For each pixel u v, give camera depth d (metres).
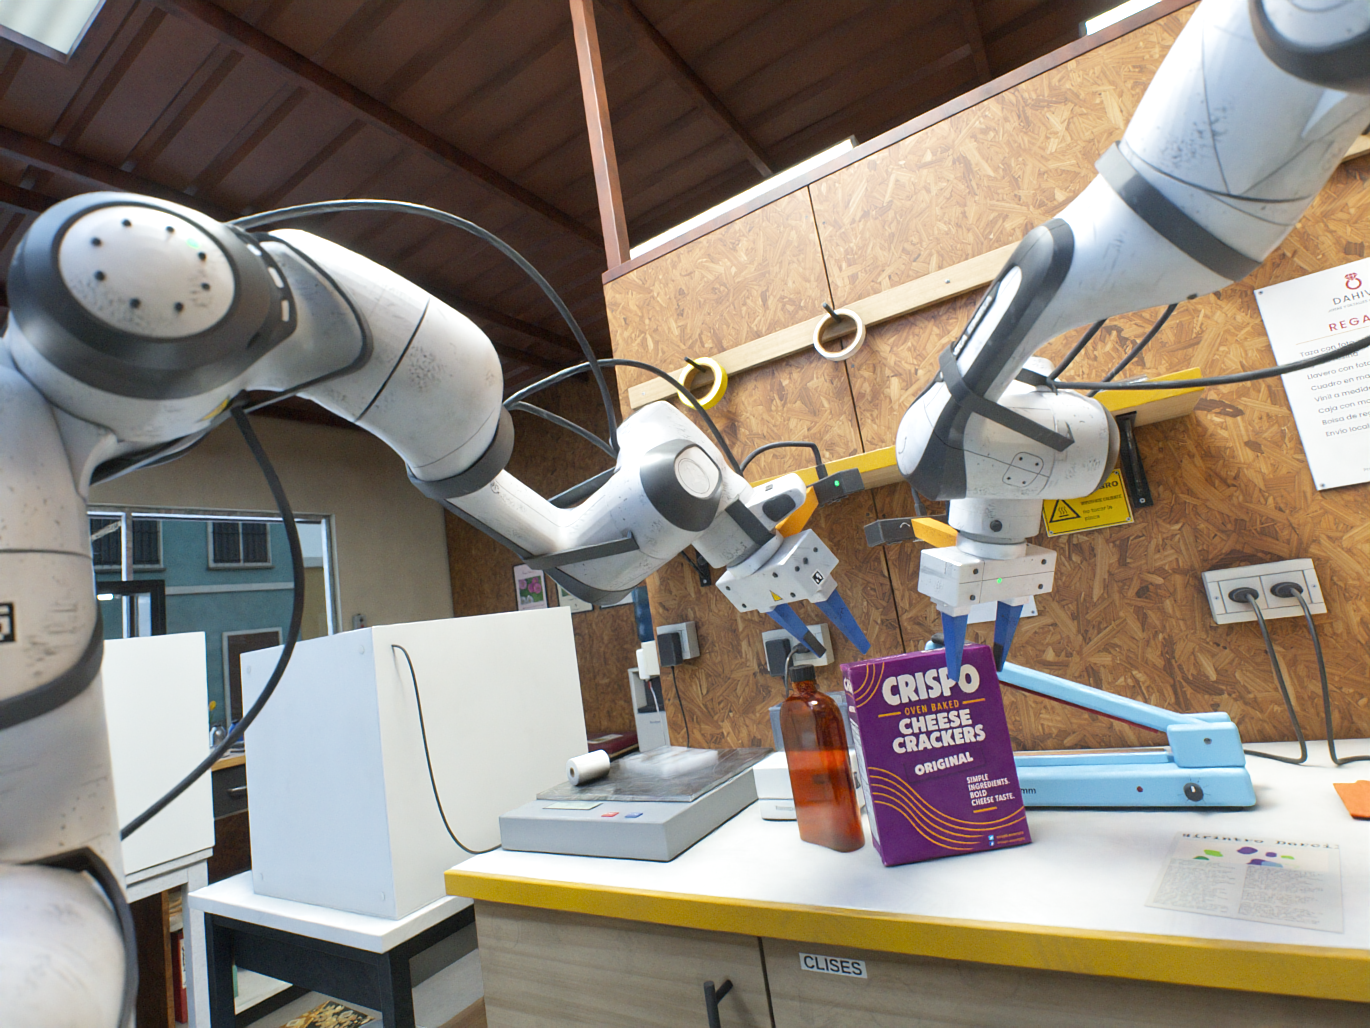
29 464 0.313
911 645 1.172
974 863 0.684
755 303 1.374
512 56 2.136
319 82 1.999
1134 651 0.997
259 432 4.451
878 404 1.226
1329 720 0.765
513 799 1.102
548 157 2.621
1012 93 1.130
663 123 2.502
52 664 0.303
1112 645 1.013
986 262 1.122
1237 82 0.330
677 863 0.818
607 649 4.591
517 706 1.152
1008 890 0.615
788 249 1.340
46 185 2.281
